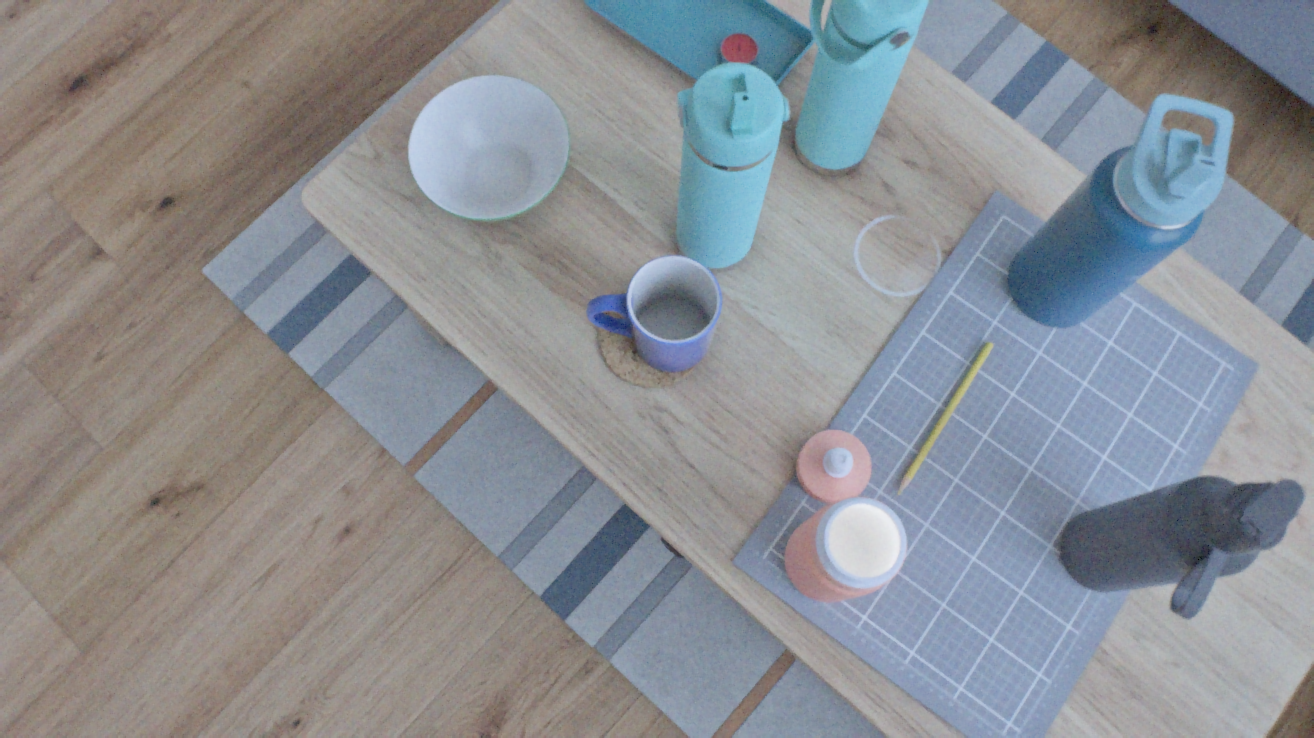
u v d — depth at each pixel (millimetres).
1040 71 1450
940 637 817
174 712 1189
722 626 1222
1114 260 743
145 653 1208
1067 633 818
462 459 1277
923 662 811
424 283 903
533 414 870
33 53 1449
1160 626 823
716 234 819
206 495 1265
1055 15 1486
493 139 932
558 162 892
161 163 1398
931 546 838
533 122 916
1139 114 1433
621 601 1229
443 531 1256
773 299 902
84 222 1371
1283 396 882
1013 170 942
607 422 868
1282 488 601
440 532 1256
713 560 836
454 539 1253
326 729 1187
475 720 1192
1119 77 1457
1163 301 903
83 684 1196
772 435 867
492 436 1286
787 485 851
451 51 1448
